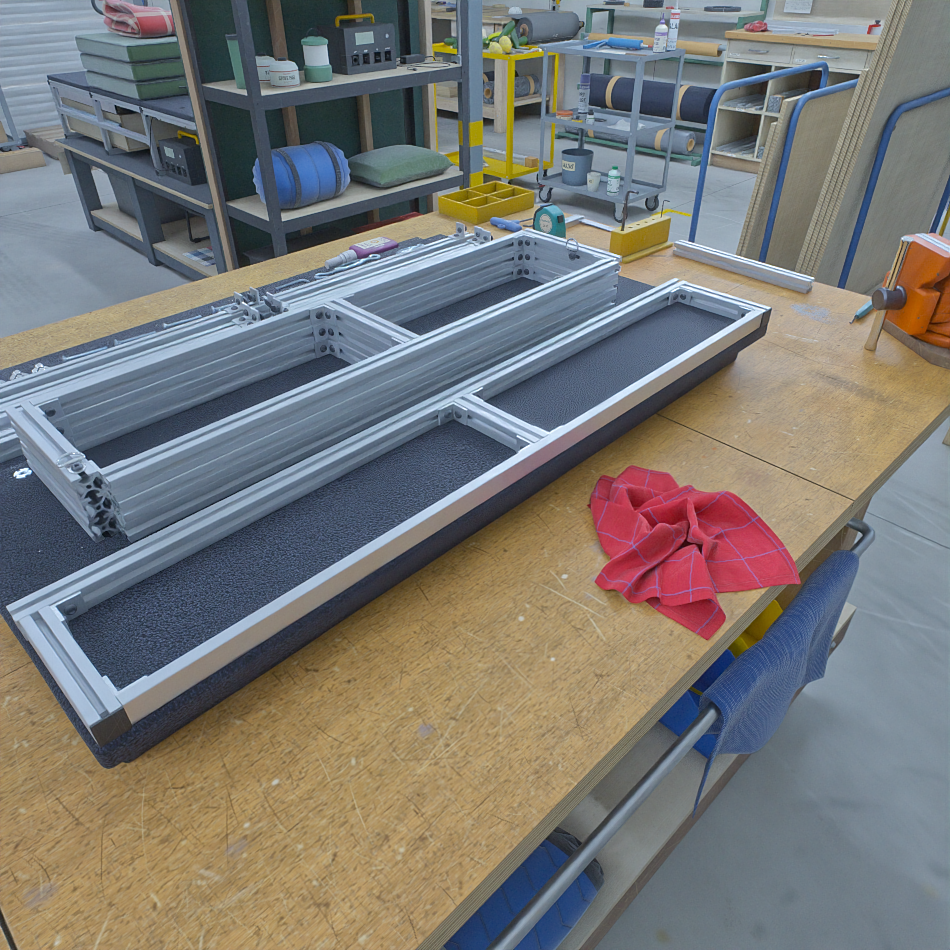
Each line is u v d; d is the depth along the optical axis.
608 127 4.420
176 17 2.756
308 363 1.042
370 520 0.760
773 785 1.560
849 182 2.422
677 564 0.784
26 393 0.977
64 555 0.721
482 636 0.727
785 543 0.833
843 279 2.680
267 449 0.806
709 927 1.338
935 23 2.290
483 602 0.764
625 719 0.649
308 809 0.584
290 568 0.703
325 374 1.015
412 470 0.831
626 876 1.179
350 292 1.053
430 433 0.892
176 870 0.547
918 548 2.154
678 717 1.360
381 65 3.106
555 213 1.620
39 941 0.509
